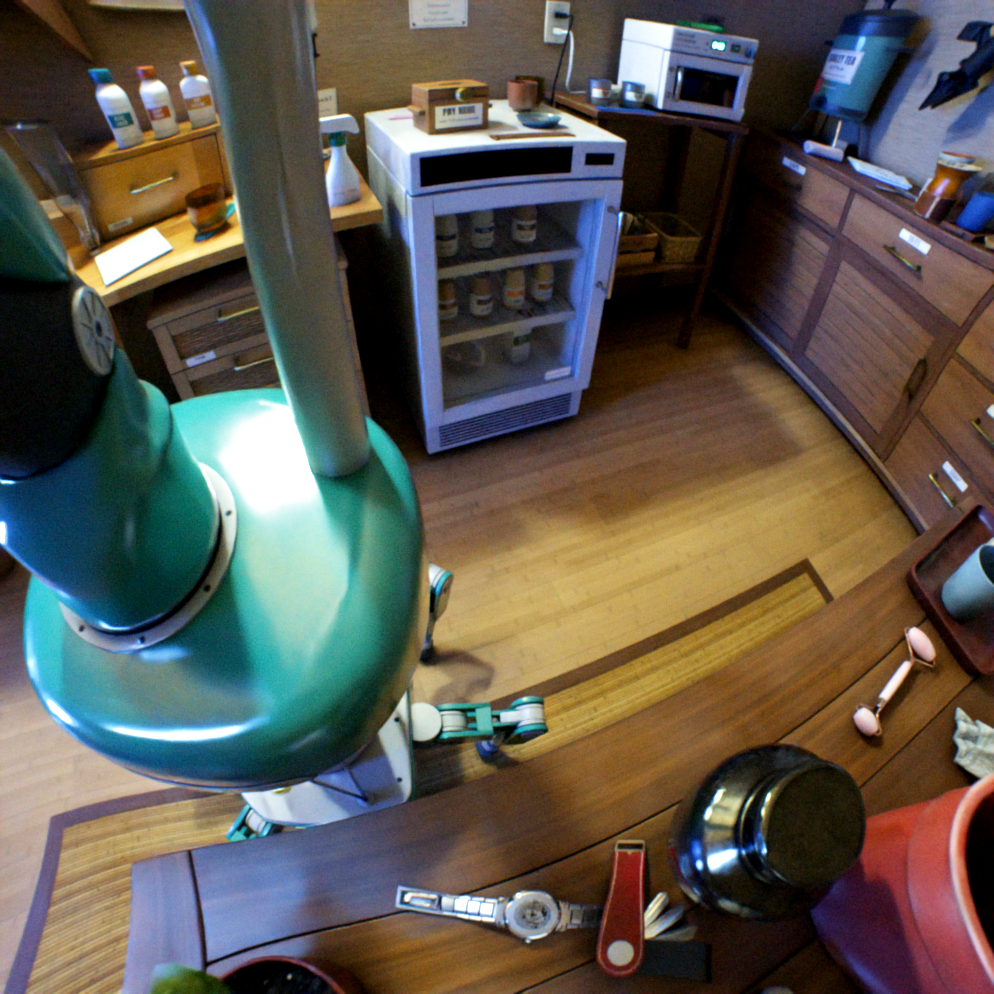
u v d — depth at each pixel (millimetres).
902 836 230
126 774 914
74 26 736
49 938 722
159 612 300
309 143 214
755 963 266
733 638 1202
